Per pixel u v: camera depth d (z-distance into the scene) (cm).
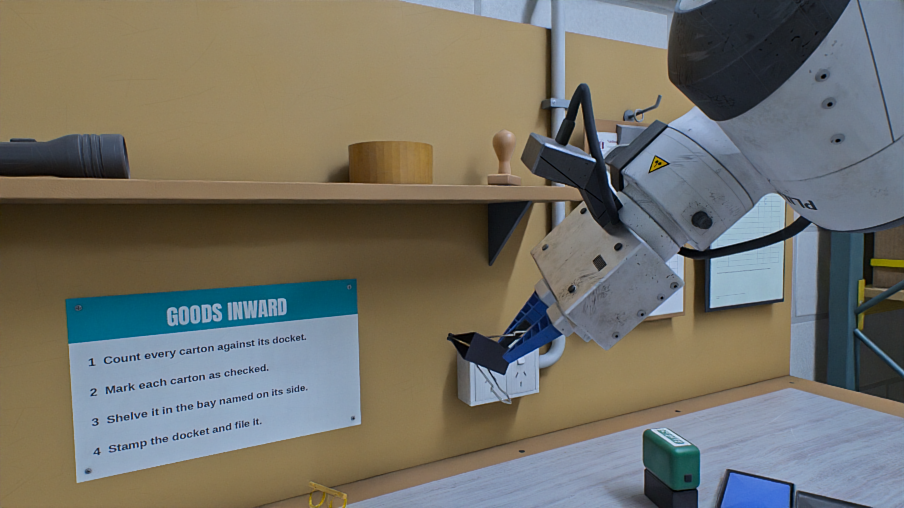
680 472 59.0
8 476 53.6
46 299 54.2
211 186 50.2
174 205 58.8
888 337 139.5
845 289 117.7
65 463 55.7
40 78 53.0
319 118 65.5
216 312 61.3
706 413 91.8
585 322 38.8
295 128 64.3
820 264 123.9
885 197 28.8
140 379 58.3
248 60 61.5
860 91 26.1
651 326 94.1
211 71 59.8
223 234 61.3
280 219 64.0
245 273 62.6
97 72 55.1
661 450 60.7
